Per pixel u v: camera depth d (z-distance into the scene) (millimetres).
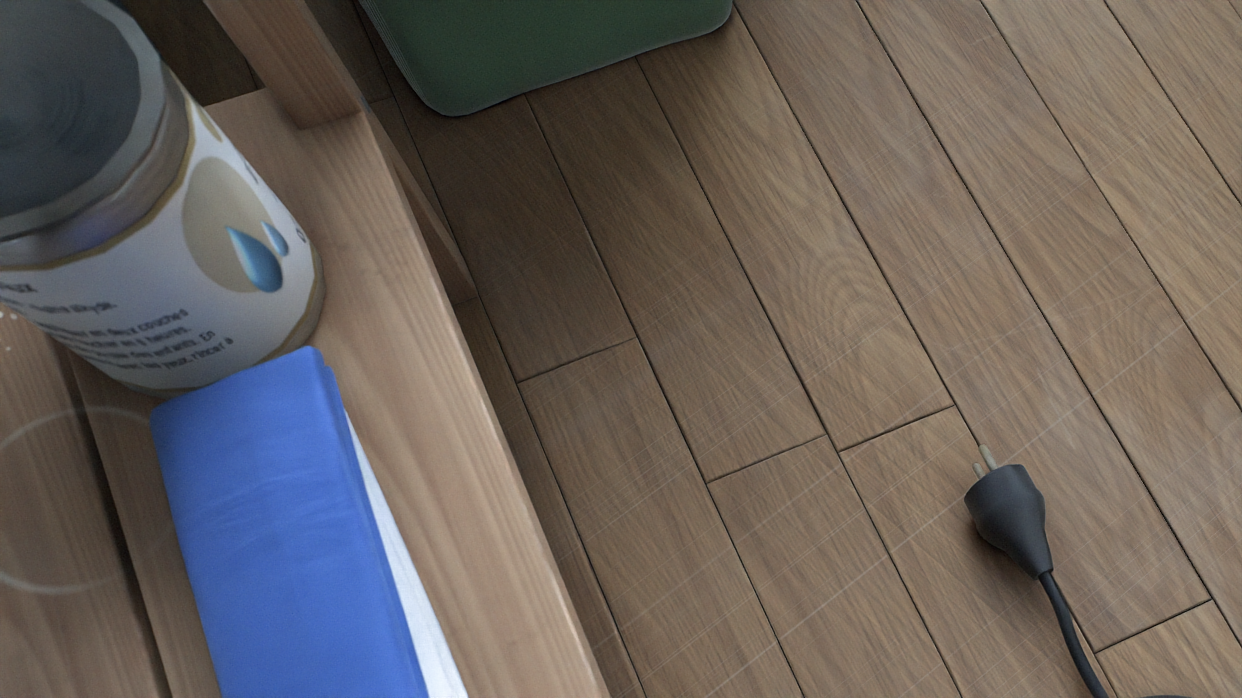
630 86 542
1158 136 537
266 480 301
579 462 477
